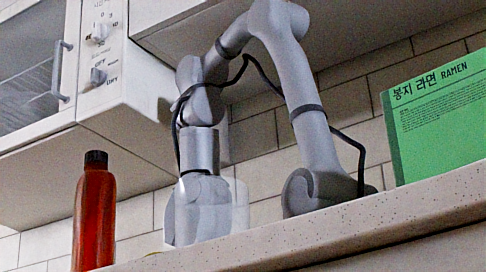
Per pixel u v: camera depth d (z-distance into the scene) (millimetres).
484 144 687
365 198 683
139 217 1703
